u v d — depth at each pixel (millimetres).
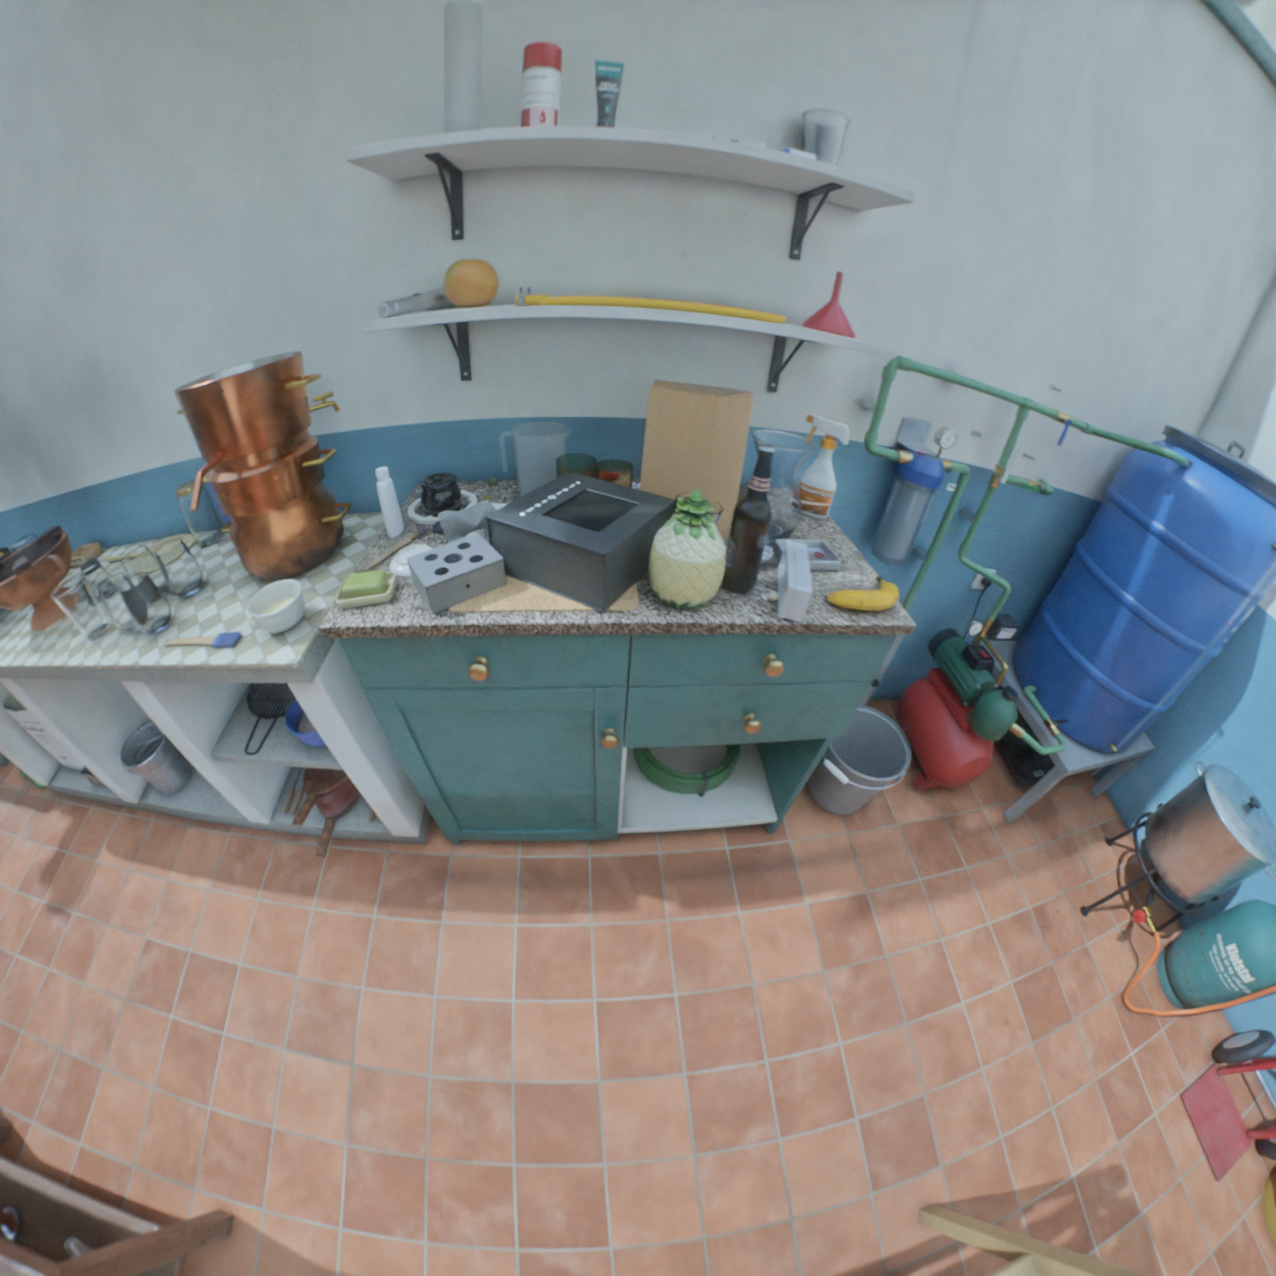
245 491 663
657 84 482
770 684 820
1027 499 1149
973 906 1137
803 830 1342
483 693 772
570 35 404
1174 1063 640
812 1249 516
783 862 1263
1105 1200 447
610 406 947
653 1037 904
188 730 822
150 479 843
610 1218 582
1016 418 918
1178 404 866
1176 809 867
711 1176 660
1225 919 700
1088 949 976
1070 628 1139
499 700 788
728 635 727
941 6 323
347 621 635
